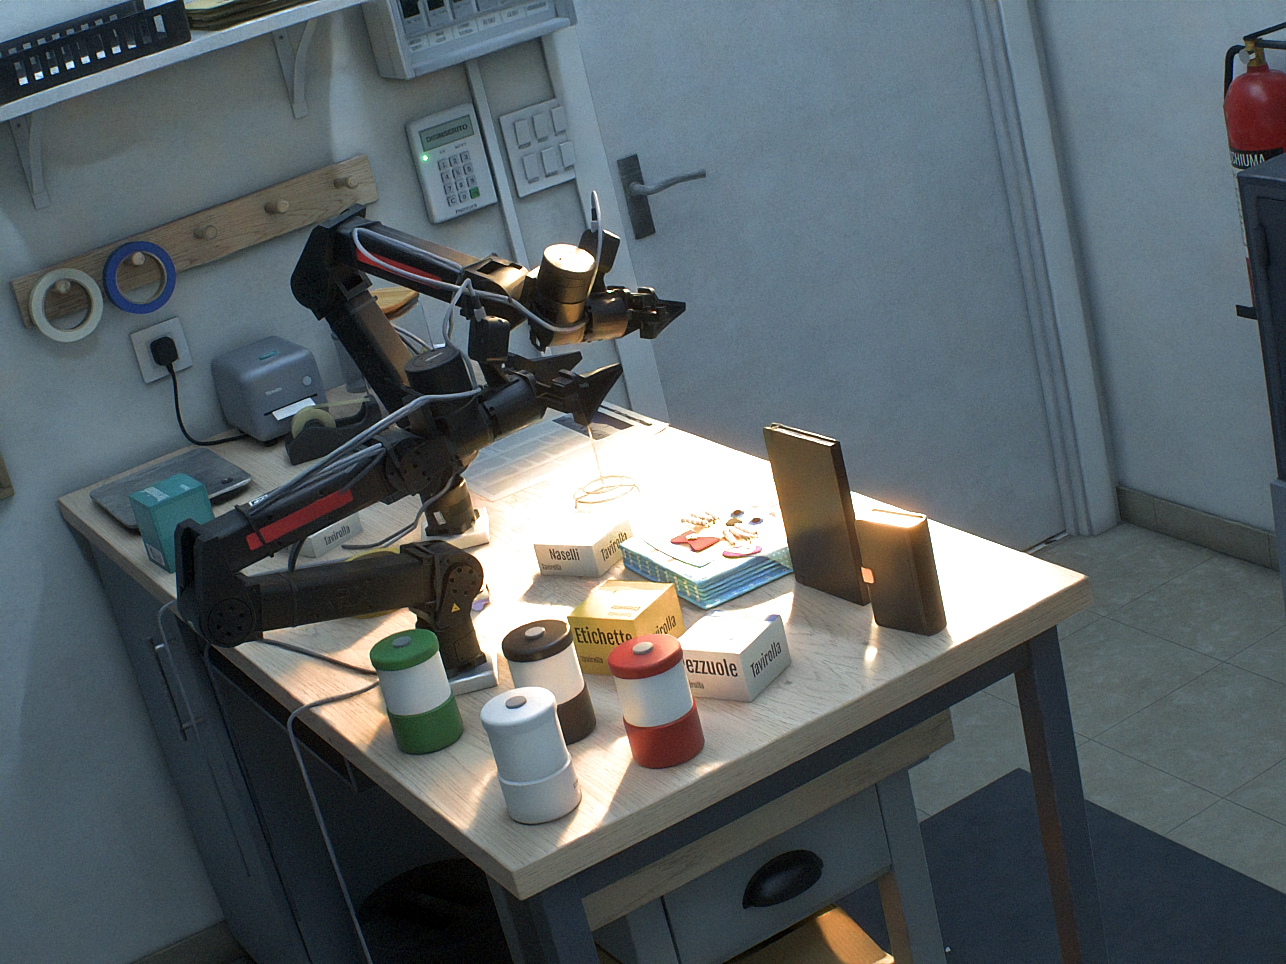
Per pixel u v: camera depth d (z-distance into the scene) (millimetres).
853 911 3319
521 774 1968
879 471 4170
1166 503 4289
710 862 2148
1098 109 4033
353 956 3164
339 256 2583
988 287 4220
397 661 2134
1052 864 2344
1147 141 3945
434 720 2161
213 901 3557
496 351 2247
